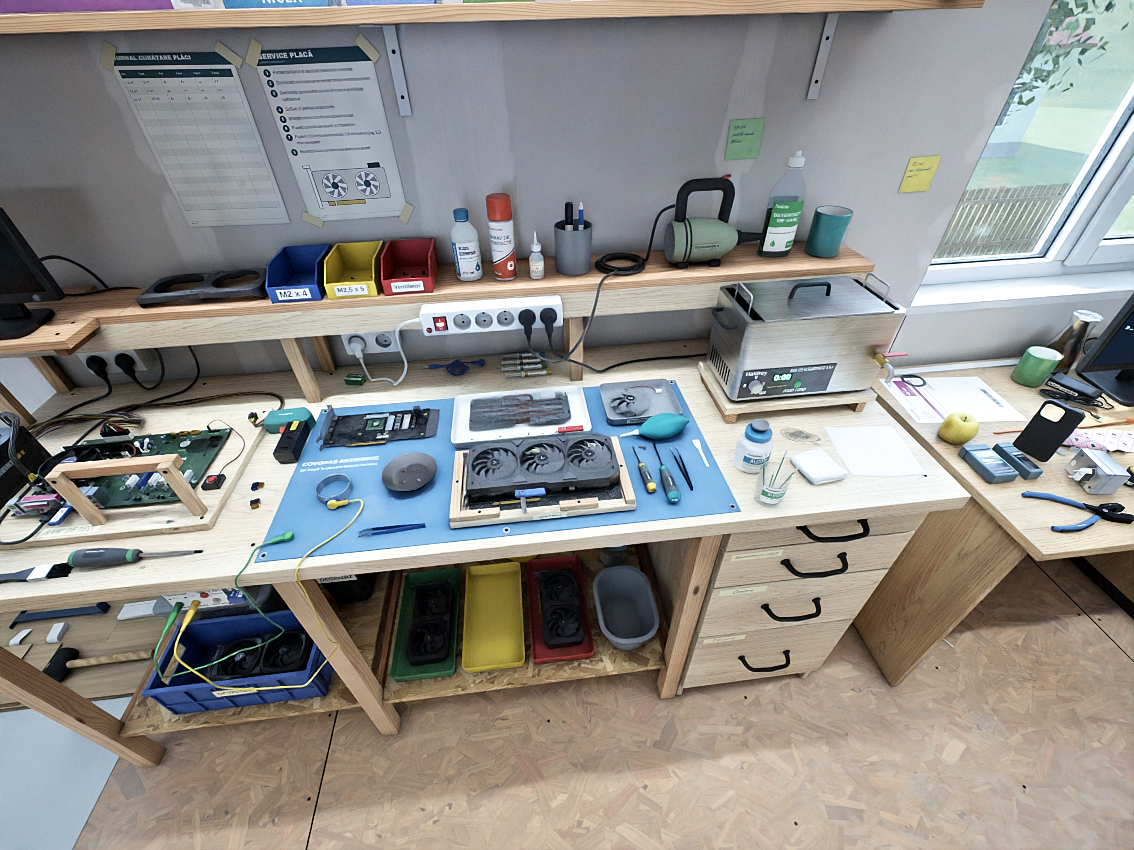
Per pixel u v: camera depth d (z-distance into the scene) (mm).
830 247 1116
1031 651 1578
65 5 662
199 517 888
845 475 960
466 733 1430
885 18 956
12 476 938
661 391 1171
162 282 1043
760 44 960
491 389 1208
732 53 964
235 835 1261
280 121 949
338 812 1293
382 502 928
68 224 1022
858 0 748
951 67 1023
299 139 971
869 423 1079
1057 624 1645
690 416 1108
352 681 1193
